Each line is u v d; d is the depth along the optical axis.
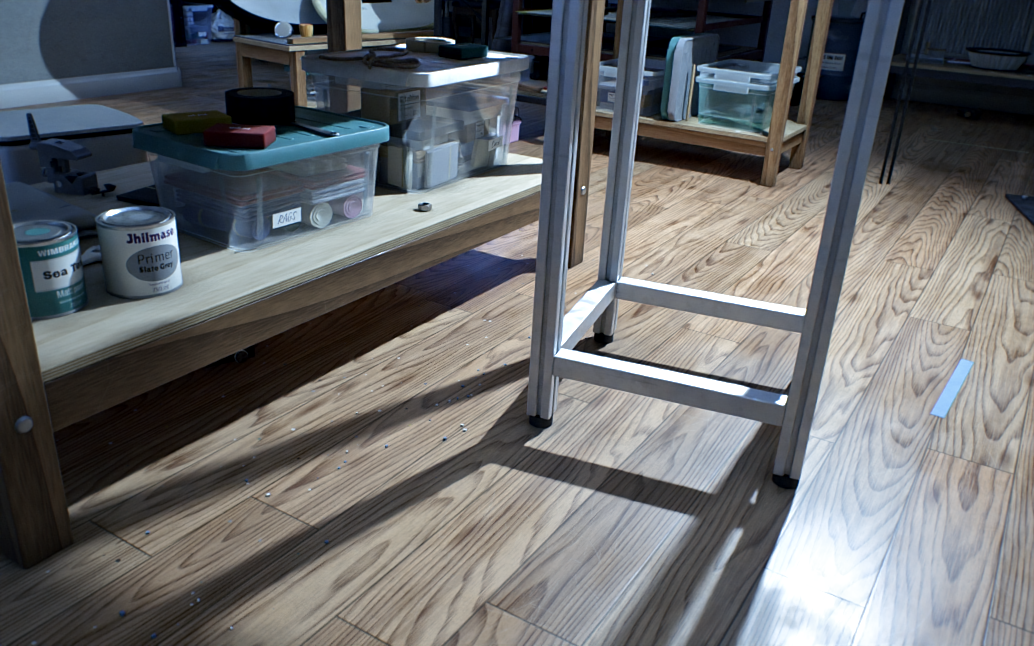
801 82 4.726
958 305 2.078
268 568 1.109
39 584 1.063
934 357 1.797
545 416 1.446
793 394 1.268
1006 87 4.854
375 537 1.176
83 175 1.710
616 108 1.596
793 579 1.137
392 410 1.492
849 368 1.730
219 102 4.029
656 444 1.430
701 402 1.331
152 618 1.020
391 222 1.647
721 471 1.365
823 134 4.003
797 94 4.715
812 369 1.245
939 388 1.667
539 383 1.435
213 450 1.352
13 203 1.534
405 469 1.329
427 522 1.211
